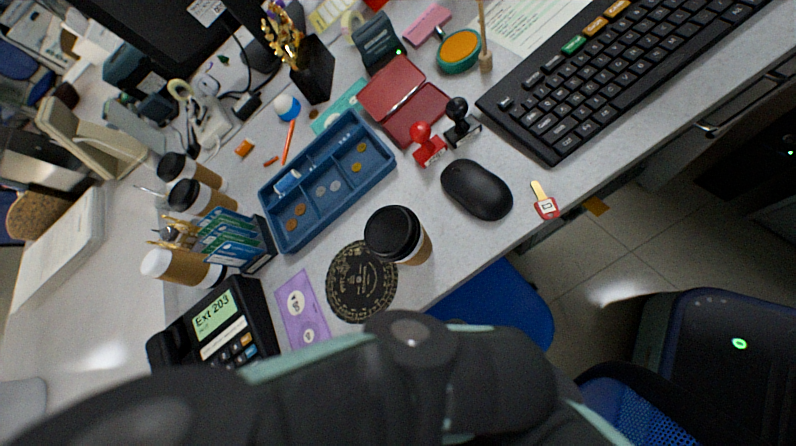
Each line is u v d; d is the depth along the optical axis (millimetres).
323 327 383
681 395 230
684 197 875
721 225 819
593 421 56
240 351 378
